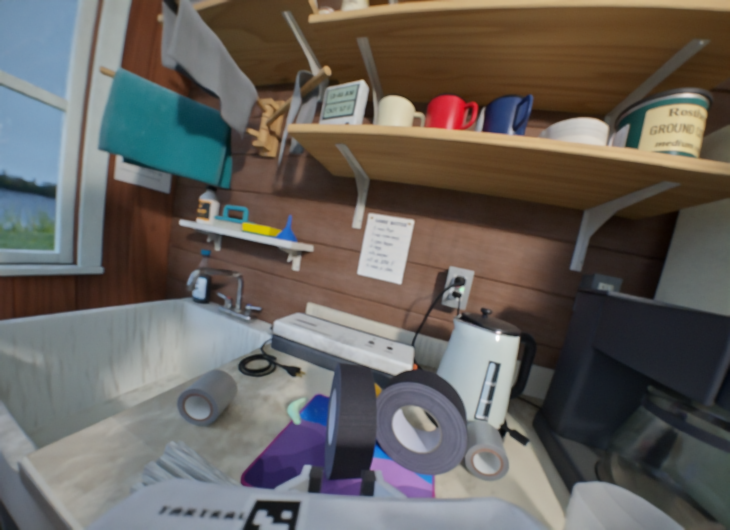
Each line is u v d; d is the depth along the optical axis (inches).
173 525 2.70
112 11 22.81
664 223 18.21
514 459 13.12
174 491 3.32
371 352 18.72
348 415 8.68
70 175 24.48
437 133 14.55
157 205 33.78
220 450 10.00
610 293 12.32
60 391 20.08
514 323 22.60
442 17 14.41
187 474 7.45
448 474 11.39
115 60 24.42
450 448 10.13
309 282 29.15
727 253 12.29
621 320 10.80
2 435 8.71
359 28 16.52
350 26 16.48
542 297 21.69
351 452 8.26
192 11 14.30
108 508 6.70
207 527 2.78
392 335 25.62
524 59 15.97
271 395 14.87
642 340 9.30
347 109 18.40
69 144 23.74
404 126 15.20
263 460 9.96
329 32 17.30
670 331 8.11
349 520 3.32
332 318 27.64
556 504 10.36
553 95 18.52
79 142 24.56
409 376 11.71
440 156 17.02
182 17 13.67
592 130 13.27
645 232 18.72
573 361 14.04
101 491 7.10
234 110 21.26
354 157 20.56
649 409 9.35
